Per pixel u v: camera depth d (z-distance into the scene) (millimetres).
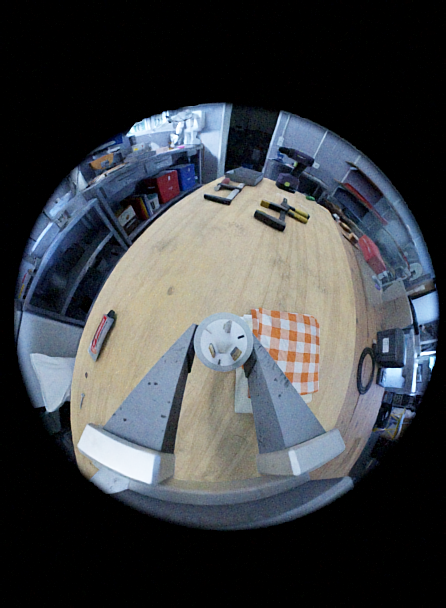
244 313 214
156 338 188
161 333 190
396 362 166
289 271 251
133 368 169
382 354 232
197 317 204
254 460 143
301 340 199
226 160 1856
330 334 225
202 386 178
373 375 238
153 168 556
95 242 627
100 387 146
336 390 193
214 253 240
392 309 257
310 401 174
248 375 79
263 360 69
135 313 193
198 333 76
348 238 423
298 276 251
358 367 240
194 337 76
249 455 146
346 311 249
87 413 118
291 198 393
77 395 124
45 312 292
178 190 1144
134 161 373
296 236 294
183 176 1013
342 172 530
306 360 191
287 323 206
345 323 239
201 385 178
